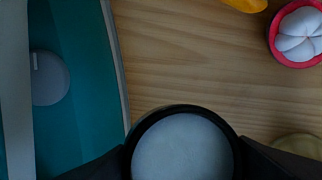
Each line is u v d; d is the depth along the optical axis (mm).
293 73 282
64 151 218
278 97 287
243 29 271
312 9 230
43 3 192
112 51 251
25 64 149
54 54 198
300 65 249
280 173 104
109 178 134
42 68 195
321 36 230
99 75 225
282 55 247
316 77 283
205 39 273
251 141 146
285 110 291
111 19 261
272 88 285
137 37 272
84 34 212
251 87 285
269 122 294
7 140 145
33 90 199
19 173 152
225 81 283
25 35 148
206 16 268
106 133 232
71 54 204
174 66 279
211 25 270
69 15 201
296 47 234
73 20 203
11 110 144
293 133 295
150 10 267
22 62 146
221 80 283
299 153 279
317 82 284
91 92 216
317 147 286
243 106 289
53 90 199
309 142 288
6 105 142
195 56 277
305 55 235
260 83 284
